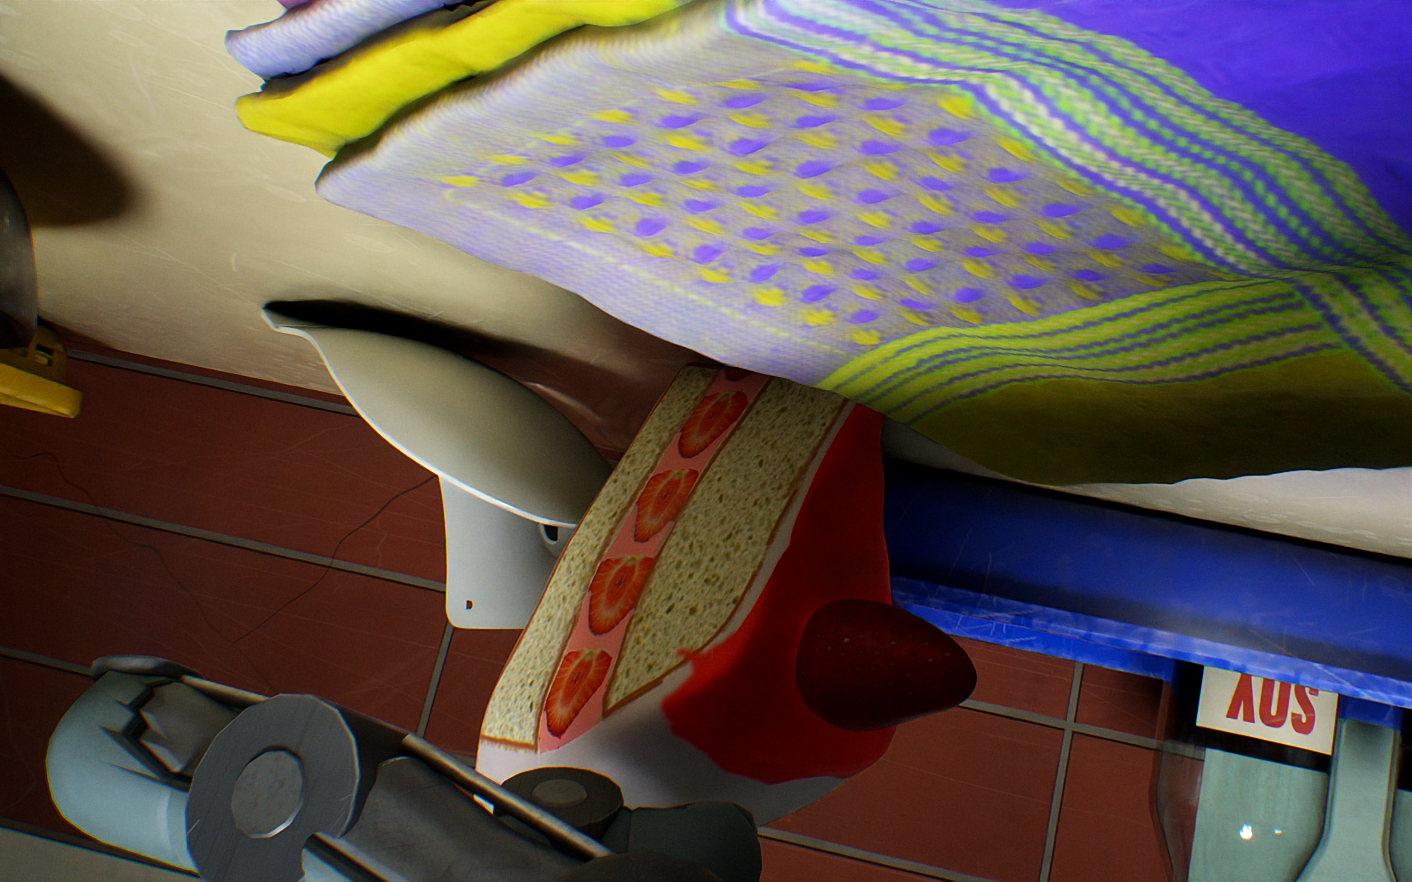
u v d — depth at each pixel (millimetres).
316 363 494
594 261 184
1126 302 183
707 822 197
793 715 288
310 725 151
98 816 157
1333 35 110
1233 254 160
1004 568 400
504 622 475
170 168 279
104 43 216
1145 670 486
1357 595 391
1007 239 170
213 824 148
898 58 121
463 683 572
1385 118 123
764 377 331
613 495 327
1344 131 129
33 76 240
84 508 605
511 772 298
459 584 489
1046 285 183
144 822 154
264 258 342
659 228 177
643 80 134
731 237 179
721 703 277
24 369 521
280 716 152
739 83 130
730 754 283
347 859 142
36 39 221
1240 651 378
